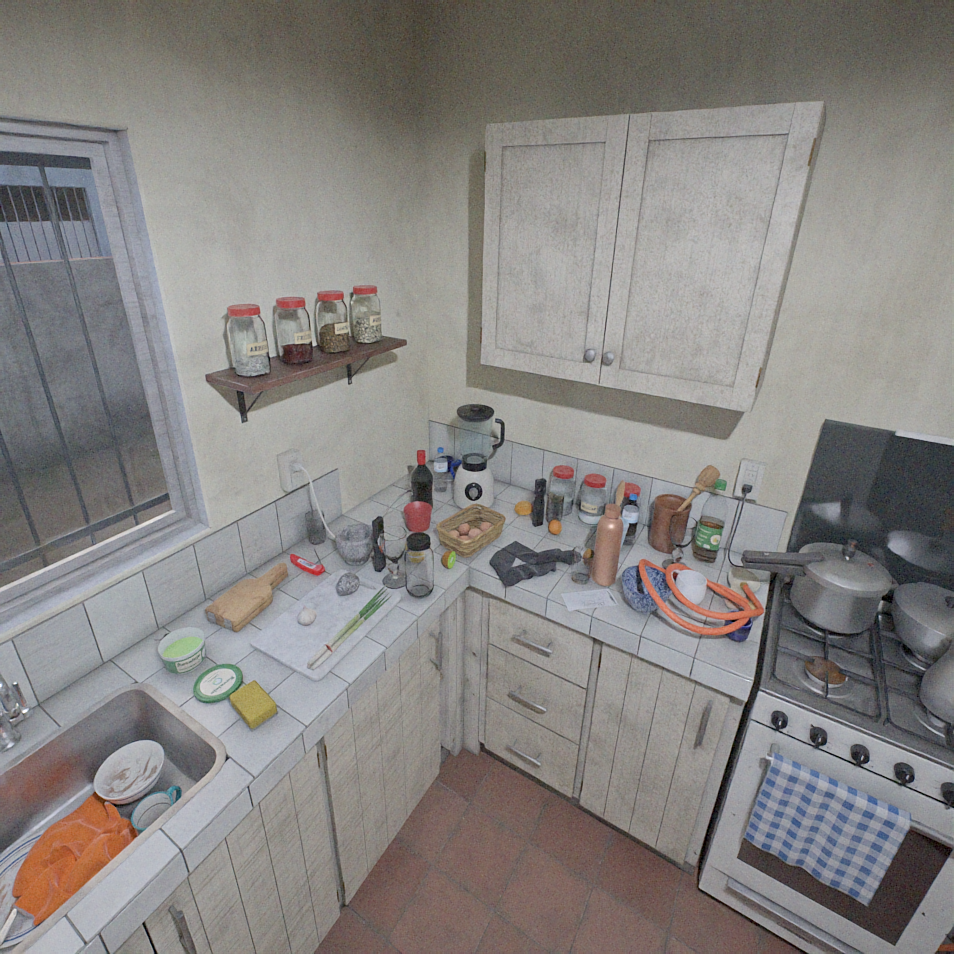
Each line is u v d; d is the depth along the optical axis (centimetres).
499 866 184.9
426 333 230.2
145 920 100.3
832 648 153.4
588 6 159.4
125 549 145.1
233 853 116.7
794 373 162.2
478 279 209.2
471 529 199.0
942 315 139.8
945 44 124.0
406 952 163.3
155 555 146.9
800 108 117.3
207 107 131.9
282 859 132.2
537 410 214.4
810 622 162.3
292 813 131.5
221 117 135.4
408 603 162.5
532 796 207.0
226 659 141.7
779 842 143.7
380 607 159.0
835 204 144.0
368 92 174.0
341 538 180.3
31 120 107.5
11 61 100.0
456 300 217.7
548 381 207.5
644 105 160.1
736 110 123.4
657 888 179.7
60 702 128.8
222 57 132.3
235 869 118.4
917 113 130.1
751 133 123.4
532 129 149.1
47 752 119.4
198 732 121.9
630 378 157.5
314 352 169.5
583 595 166.9
